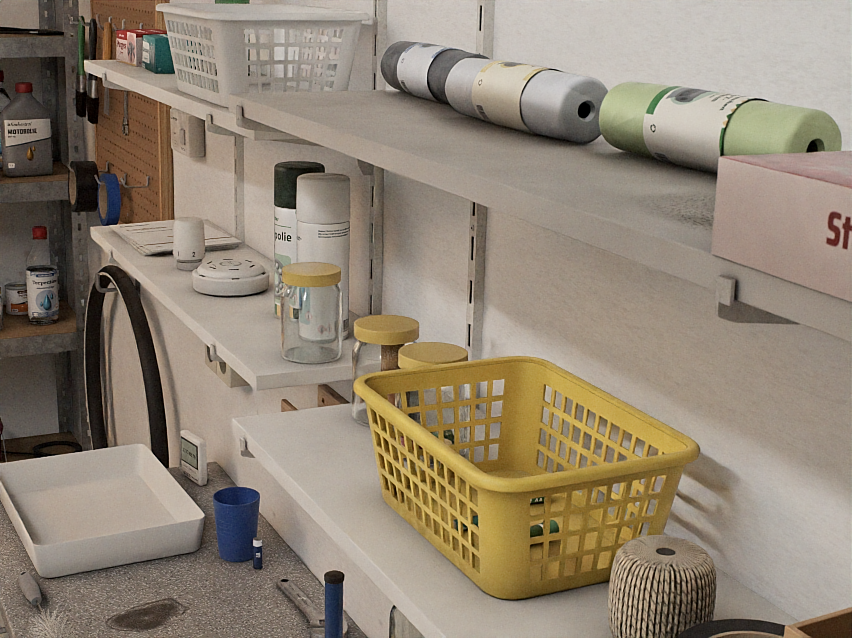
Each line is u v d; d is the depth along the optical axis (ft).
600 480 3.249
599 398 3.773
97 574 6.504
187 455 7.674
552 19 4.084
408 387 3.933
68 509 7.220
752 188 1.945
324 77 5.084
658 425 3.523
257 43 4.914
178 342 8.614
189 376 8.442
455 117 3.751
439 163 2.907
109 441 11.009
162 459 8.714
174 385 8.818
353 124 3.534
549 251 4.235
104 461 7.629
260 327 5.411
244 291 5.869
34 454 11.300
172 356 8.793
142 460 7.706
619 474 3.233
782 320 2.105
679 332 3.641
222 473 7.823
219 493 6.744
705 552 3.059
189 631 5.983
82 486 7.537
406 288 5.267
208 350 7.484
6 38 9.824
